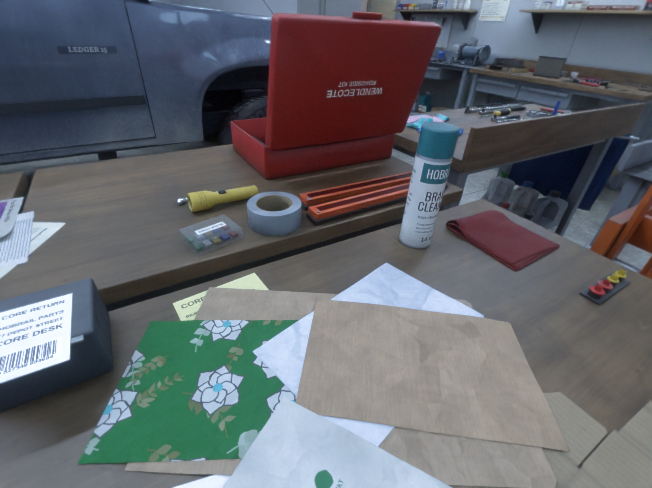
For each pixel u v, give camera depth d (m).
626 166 1.291
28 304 0.399
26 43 1.550
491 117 1.463
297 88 0.756
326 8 6.479
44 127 1.750
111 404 0.375
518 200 1.874
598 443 0.361
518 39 3.678
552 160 1.883
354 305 0.517
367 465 0.328
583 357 0.458
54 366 0.367
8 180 0.860
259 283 0.560
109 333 0.449
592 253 0.679
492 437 0.357
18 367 0.327
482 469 0.331
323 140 0.906
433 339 0.467
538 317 0.520
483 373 0.424
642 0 2.761
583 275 0.615
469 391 0.403
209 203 0.749
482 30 3.995
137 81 1.850
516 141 1.083
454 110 1.629
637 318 0.526
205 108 2.553
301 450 0.338
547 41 3.443
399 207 0.820
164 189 0.850
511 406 0.388
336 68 0.769
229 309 0.506
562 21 3.285
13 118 1.665
